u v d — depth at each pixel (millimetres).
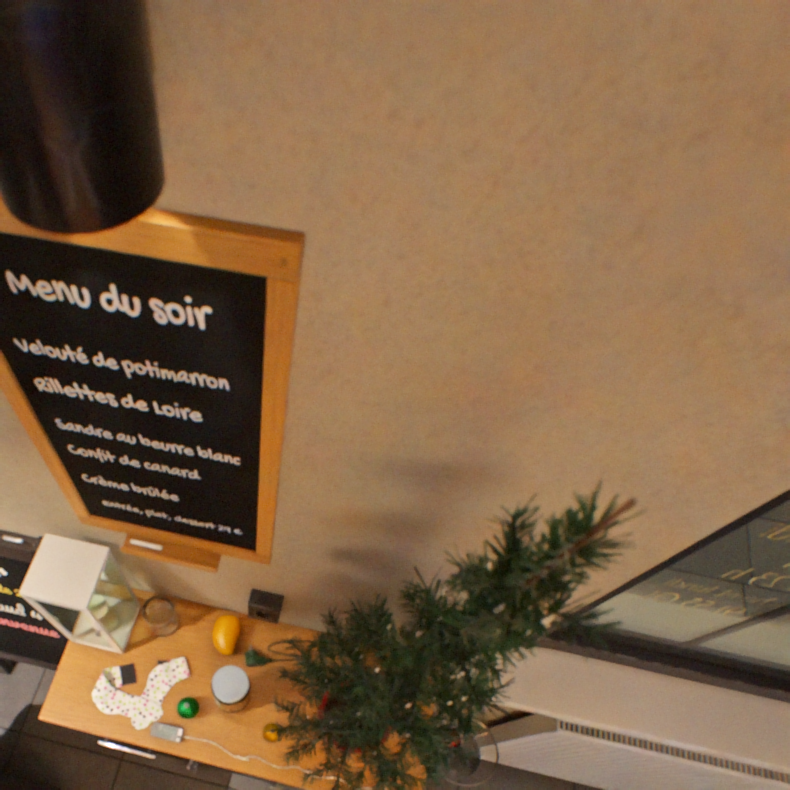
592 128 305
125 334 523
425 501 672
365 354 487
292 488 718
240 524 827
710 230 336
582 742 1255
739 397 436
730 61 268
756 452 481
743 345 396
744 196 316
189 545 931
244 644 1214
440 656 528
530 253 374
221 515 816
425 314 436
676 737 1053
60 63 243
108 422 665
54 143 271
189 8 300
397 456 606
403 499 679
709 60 270
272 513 759
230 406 582
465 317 430
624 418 482
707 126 292
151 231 410
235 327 483
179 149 368
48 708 1164
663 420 474
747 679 1042
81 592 932
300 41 301
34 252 462
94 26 239
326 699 1036
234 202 391
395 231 382
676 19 260
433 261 395
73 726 1149
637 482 552
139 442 689
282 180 370
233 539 882
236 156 363
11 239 455
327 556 877
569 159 320
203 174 379
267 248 400
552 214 349
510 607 387
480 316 426
